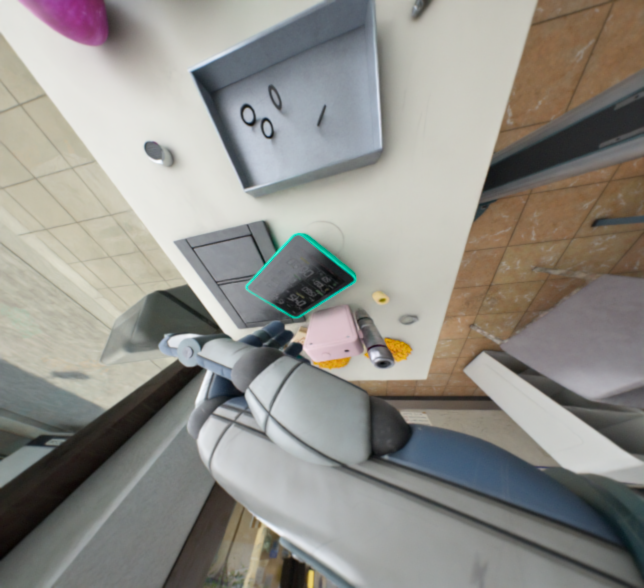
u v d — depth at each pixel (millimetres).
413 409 1855
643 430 946
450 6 134
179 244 257
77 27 134
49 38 158
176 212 241
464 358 1567
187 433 300
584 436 856
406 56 149
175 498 266
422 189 204
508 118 689
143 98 177
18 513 187
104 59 163
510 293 1145
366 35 140
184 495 280
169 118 184
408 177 198
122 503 209
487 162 185
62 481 217
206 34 150
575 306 813
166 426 300
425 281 274
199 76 152
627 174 759
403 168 194
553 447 954
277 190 213
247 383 54
